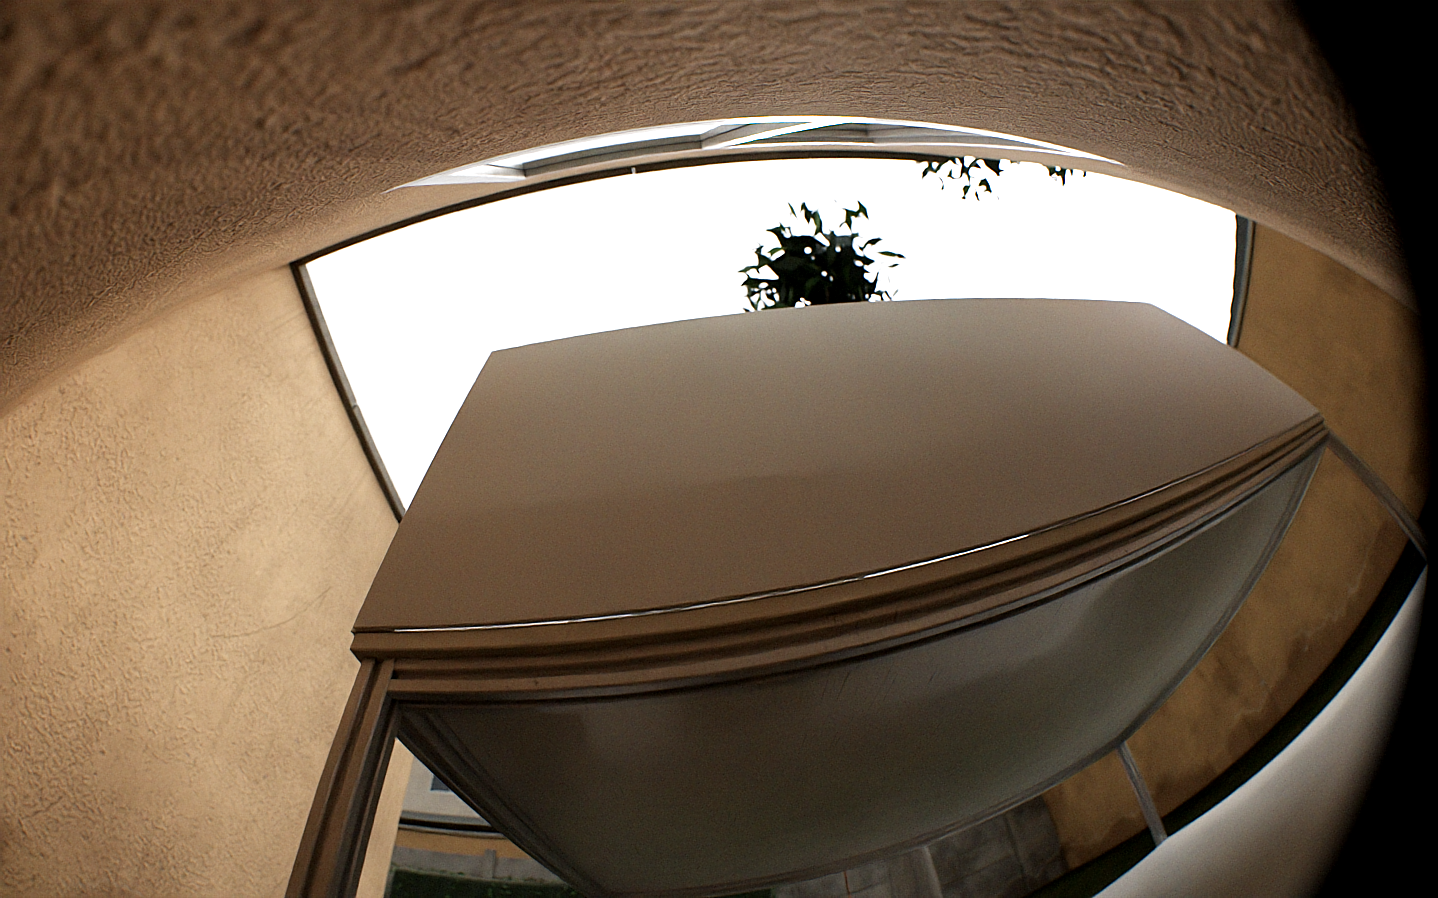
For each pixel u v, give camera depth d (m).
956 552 0.313
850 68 0.193
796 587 0.331
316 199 0.372
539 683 0.323
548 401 0.679
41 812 0.527
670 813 0.565
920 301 0.811
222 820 1.189
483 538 0.448
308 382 2.359
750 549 0.371
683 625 0.331
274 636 1.815
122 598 1.095
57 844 0.523
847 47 0.150
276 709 1.697
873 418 0.492
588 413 0.624
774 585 0.335
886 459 0.427
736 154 1.905
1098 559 0.263
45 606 0.793
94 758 0.795
